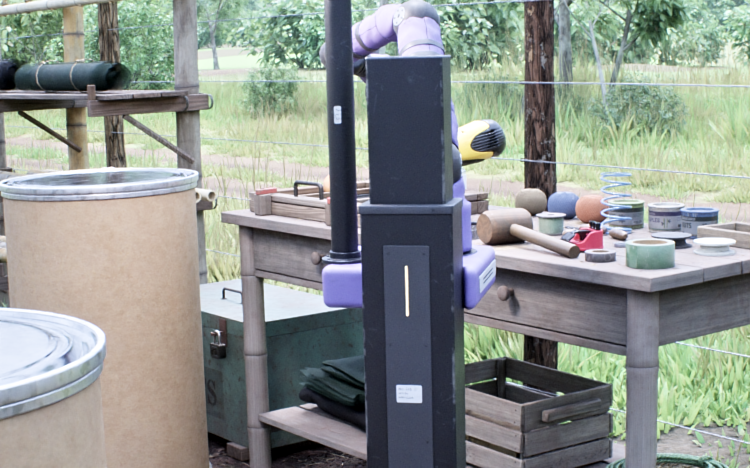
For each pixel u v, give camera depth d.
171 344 3.781
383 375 2.444
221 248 8.528
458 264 2.441
